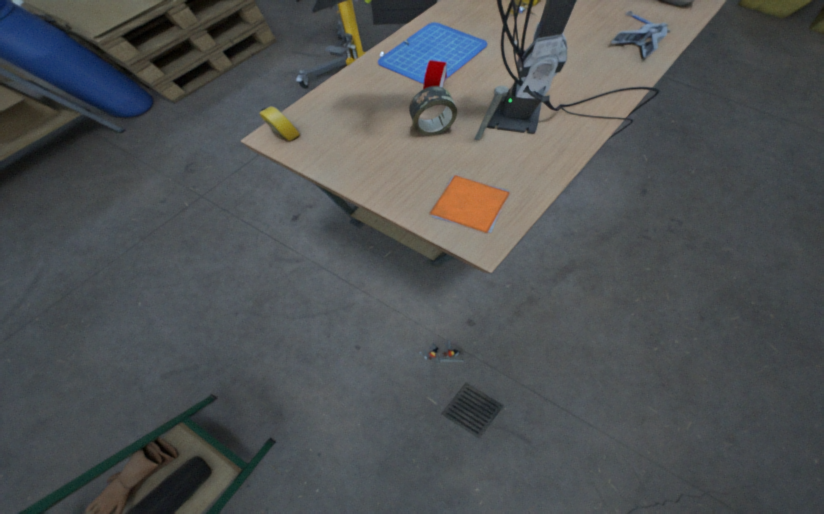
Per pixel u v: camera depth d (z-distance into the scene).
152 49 1.350
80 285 1.239
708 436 1.041
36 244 1.308
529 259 1.282
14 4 1.053
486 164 0.494
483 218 0.455
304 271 1.263
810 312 1.199
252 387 1.099
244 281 1.246
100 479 0.996
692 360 1.133
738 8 1.908
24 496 0.979
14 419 1.061
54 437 1.040
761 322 1.185
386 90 0.555
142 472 0.803
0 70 1.074
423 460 1.016
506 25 0.360
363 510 0.966
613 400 1.083
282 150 0.504
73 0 1.263
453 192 0.471
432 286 1.239
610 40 0.606
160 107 1.600
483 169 0.490
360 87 0.558
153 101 1.616
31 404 1.078
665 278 1.251
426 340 1.160
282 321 1.186
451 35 0.607
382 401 1.082
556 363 1.129
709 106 1.603
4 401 1.082
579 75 0.569
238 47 1.774
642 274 1.258
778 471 1.004
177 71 1.500
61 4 1.253
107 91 1.381
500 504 0.971
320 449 1.027
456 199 0.467
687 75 1.688
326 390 1.095
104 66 1.337
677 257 1.286
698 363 1.129
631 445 1.032
